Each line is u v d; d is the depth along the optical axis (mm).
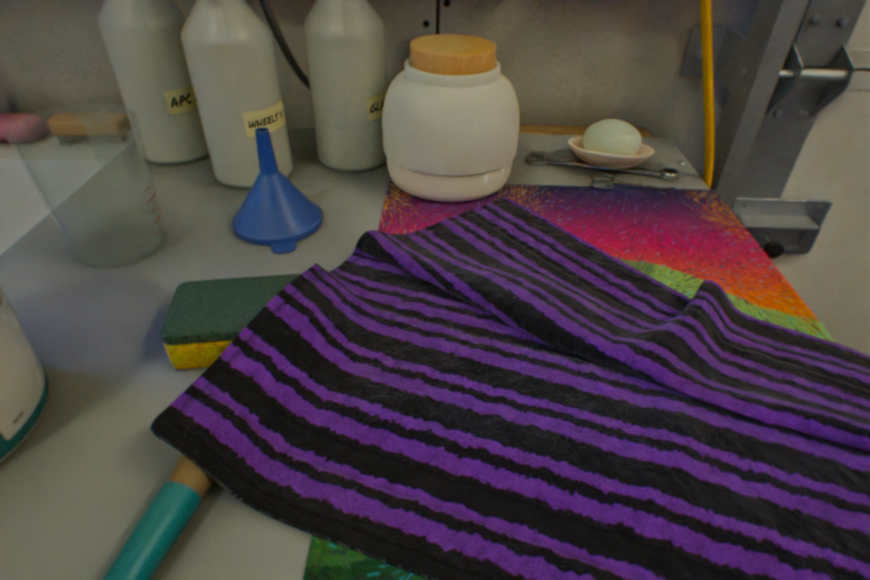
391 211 573
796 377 378
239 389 338
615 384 370
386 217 563
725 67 701
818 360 397
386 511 303
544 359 387
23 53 738
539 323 404
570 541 291
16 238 766
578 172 658
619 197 608
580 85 749
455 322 429
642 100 760
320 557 286
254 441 324
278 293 374
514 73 742
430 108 529
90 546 289
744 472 318
